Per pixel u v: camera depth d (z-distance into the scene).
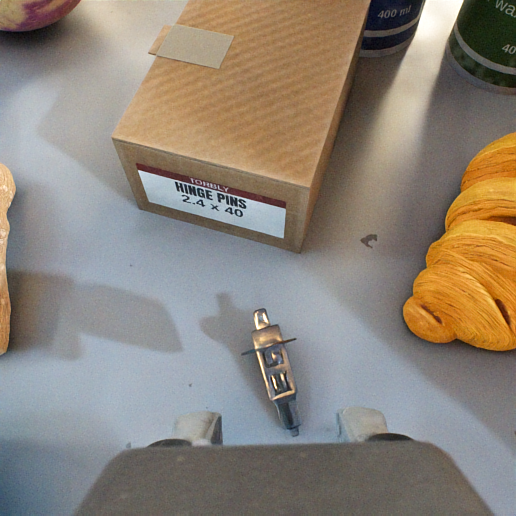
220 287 0.237
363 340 0.224
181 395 0.214
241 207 0.222
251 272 0.240
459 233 0.210
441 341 0.212
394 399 0.212
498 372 0.217
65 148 0.276
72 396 0.215
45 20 0.298
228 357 0.221
